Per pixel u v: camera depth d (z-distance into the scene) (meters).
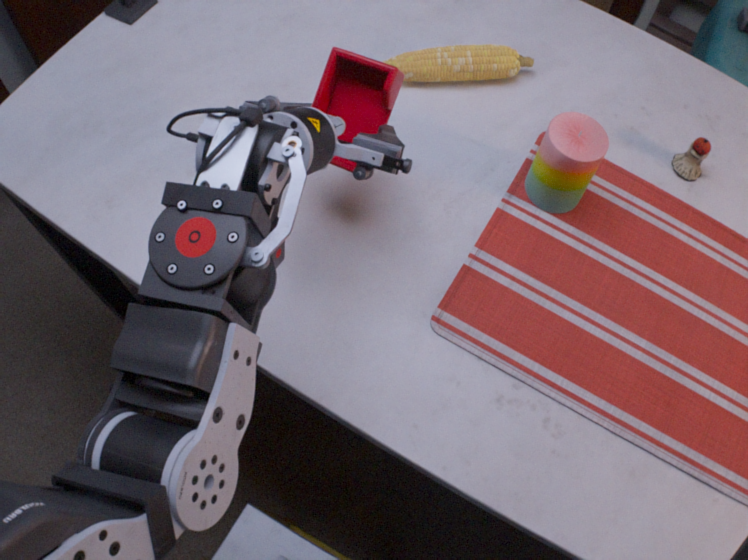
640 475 0.532
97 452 0.321
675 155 0.701
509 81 0.750
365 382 0.569
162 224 0.349
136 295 1.233
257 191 0.387
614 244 0.641
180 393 0.327
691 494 0.523
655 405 0.560
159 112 0.711
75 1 1.088
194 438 0.314
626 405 0.560
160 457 0.307
